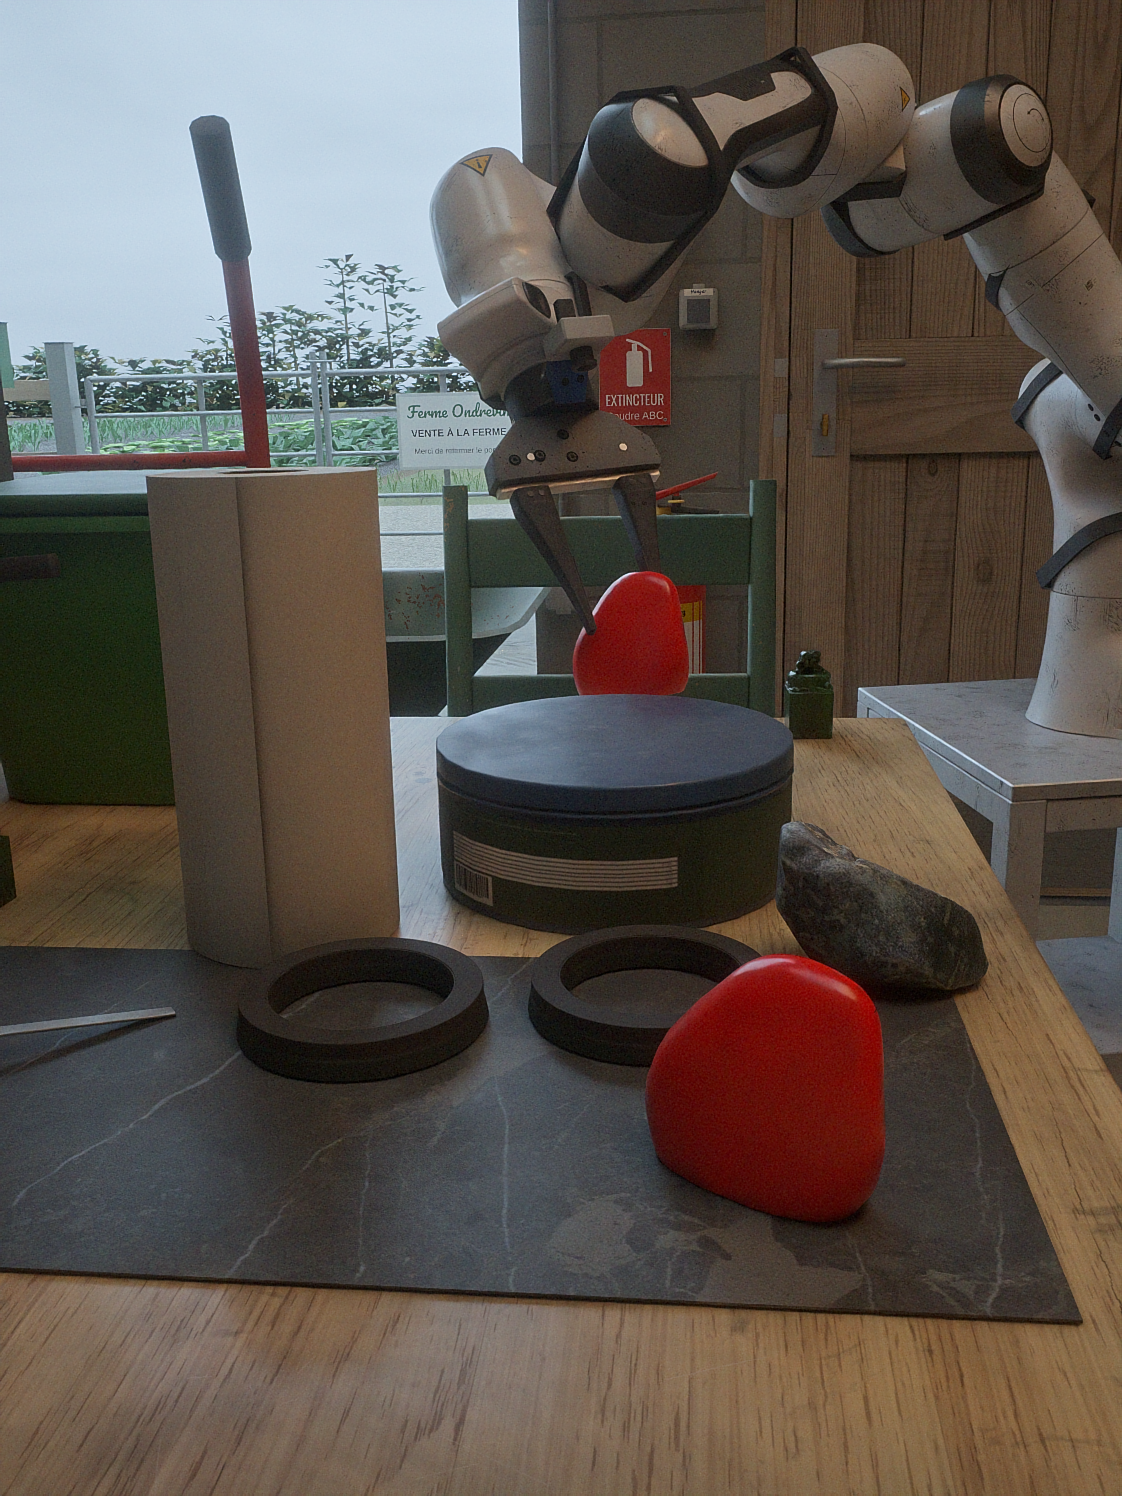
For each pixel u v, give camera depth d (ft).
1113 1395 1.162
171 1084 1.707
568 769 2.171
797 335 7.876
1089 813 4.103
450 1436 1.136
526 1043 1.788
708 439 8.098
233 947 2.040
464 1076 1.708
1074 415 4.445
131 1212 1.444
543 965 1.897
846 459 8.030
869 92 3.579
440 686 6.564
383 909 2.125
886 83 3.628
